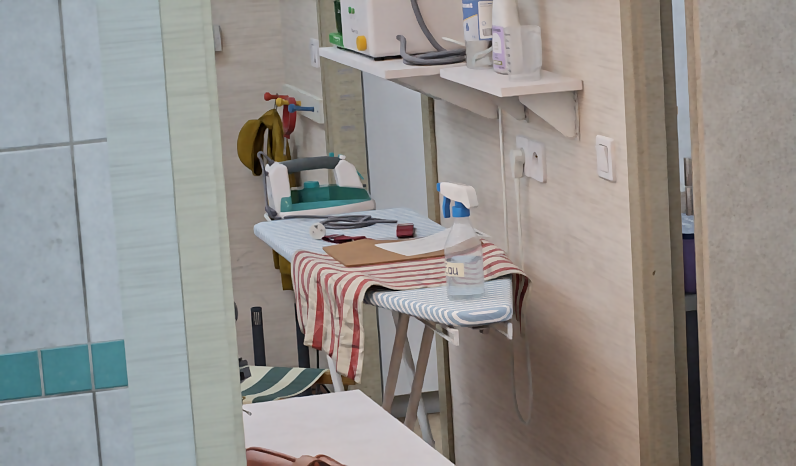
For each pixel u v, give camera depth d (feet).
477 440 18.114
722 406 14.257
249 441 12.894
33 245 7.382
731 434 14.305
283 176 17.662
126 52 7.391
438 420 22.618
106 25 7.359
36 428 7.483
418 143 22.195
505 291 14.523
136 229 7.496
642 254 14.039
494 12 15.329
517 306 15.388
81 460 7.541
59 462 7.523
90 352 7.490
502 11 15.244
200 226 7.537
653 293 14.087
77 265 7.431
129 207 7.478
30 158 7.332
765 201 14.093
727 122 13.946
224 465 7.695
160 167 7.483
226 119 23.474
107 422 7.543
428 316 14.220
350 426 13.083
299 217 17.617
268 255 23.829
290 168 17.747
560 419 16.026
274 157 23.227
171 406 7.626
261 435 13.005
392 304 14.550
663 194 13.993
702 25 13.803
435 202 18.408
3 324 7.398
